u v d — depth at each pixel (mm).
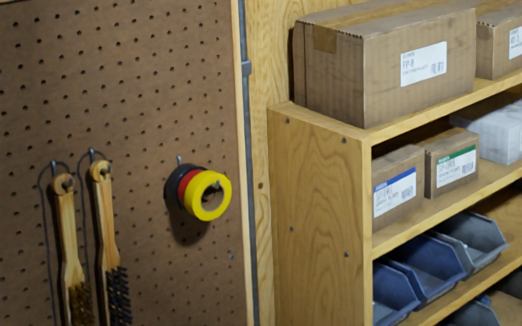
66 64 1063
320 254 1333
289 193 1355
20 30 1012
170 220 1220
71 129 1082
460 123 1623
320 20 1312
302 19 1324
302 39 1322
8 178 1031
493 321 1642
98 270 1145
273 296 1434
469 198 1458
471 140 1488
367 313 1295
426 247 1546
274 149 1359
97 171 1090
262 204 1381
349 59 1254
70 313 1094
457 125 1628
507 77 1494
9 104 1017
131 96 1139
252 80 1323
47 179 1069
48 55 1043
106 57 1102
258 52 1323
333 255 1312
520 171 1568
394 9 1378
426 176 1440
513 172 1551
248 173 1316
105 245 1116
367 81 1245
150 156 1177
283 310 1425
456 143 1461
